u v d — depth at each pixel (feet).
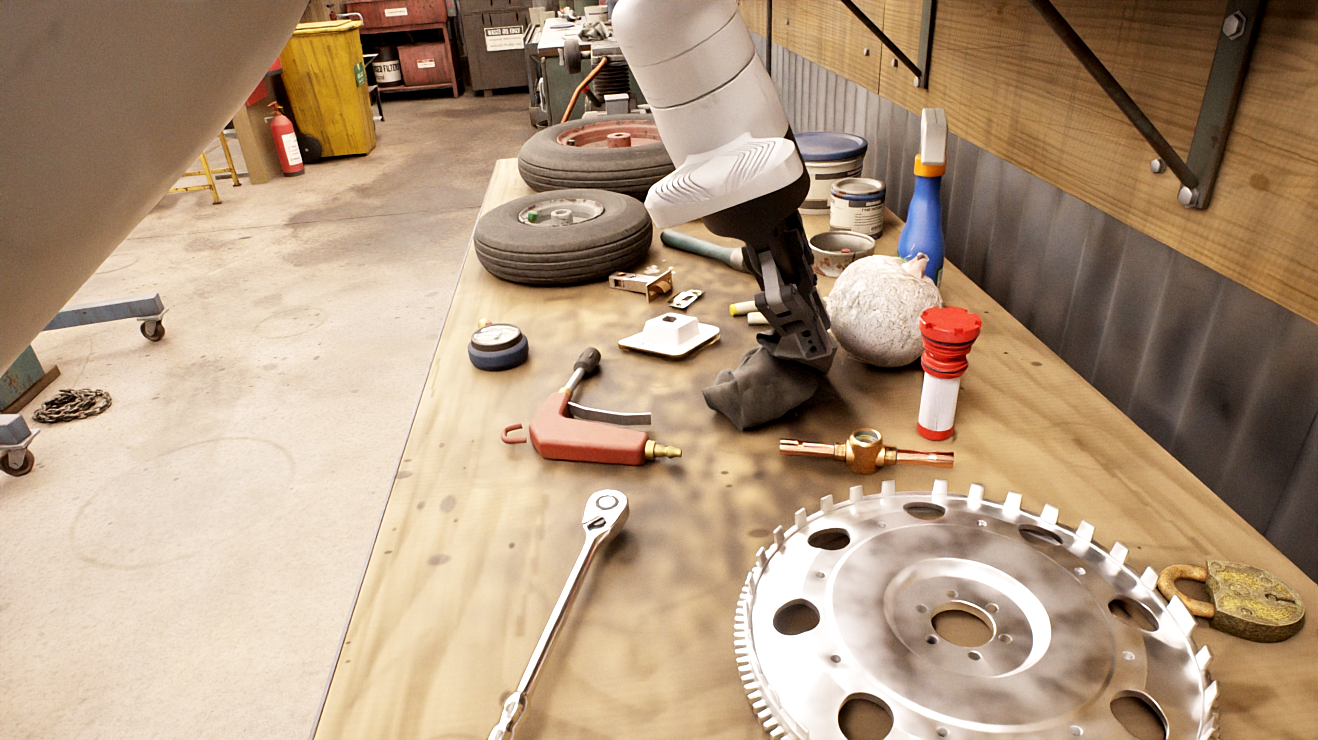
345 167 17.909
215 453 7.760
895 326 2.472
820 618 1.618
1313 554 2.217
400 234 13.398
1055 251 3.355
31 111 0.402
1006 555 1.726
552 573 1.915
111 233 0.514
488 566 1.949
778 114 1.515
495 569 1.939
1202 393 2.569
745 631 1.636
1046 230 3.485
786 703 1.477
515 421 2.531
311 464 7.497
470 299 3.419
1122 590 1.627
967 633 1.676
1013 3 2.770
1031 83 2.712
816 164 3.973
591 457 2.286
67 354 10.011
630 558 1.944
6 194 0.416
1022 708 1.387
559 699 1.594
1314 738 1.402
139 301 9.845
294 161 17.368
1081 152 2.471
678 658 1.668
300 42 17.166
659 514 2.085
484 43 24.142
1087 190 2.461
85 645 5.613
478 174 16.567
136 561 6.397
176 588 6.092
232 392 8.846
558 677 1.642
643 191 4.368
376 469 7.364
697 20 1.353
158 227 14.737
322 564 6.251
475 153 18.262
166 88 0.468
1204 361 2.544
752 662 1.564
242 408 8.515
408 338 9.798
